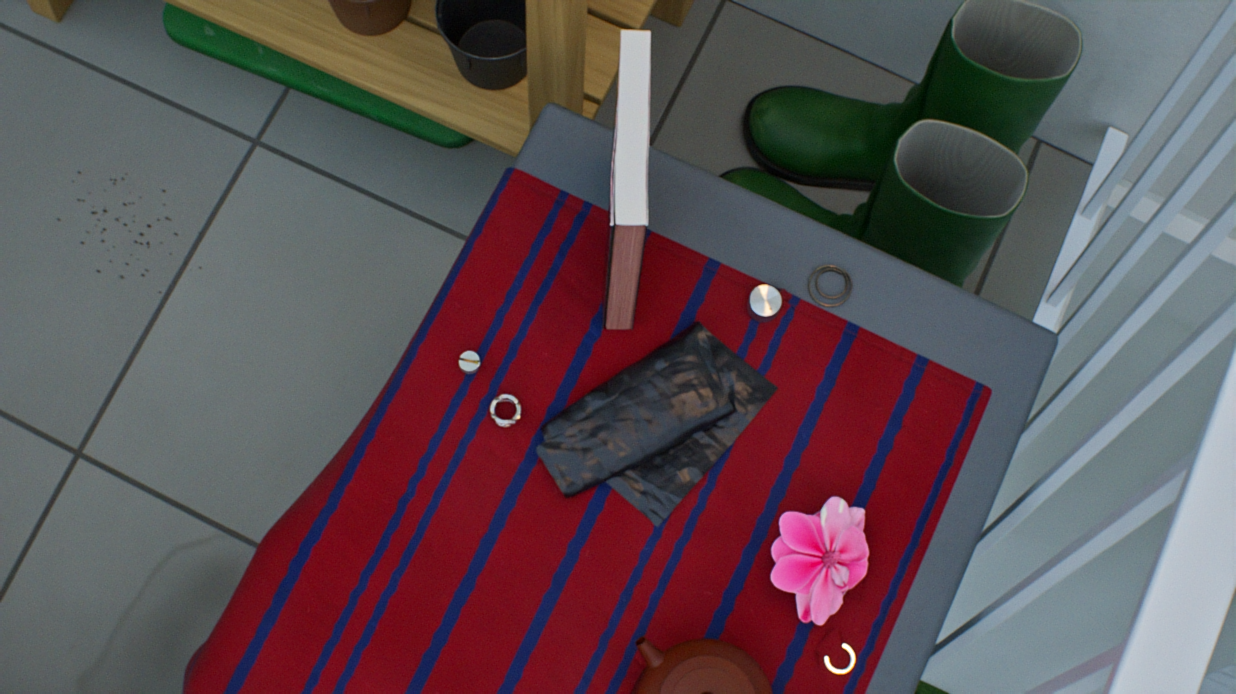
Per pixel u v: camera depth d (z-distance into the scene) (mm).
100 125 1972
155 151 1964
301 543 1295
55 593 1808
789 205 1907
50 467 1849
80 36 2005
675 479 1316
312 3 1786
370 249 1937
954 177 1698
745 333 1357
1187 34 1695
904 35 1946
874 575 1303
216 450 1862
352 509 1302
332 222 1945
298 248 1935
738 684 1211
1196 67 1530
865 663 1283
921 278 1377
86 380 1880
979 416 1343
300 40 1773
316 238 1939
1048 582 1170
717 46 2028
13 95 1980
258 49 1976
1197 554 803
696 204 1389
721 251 1377
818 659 1280
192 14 1987
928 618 1295
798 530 1278
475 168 1971
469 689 1267
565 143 1401
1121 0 1698
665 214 1385
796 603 1295
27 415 1865
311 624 1276
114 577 1816
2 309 1901
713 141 1991
